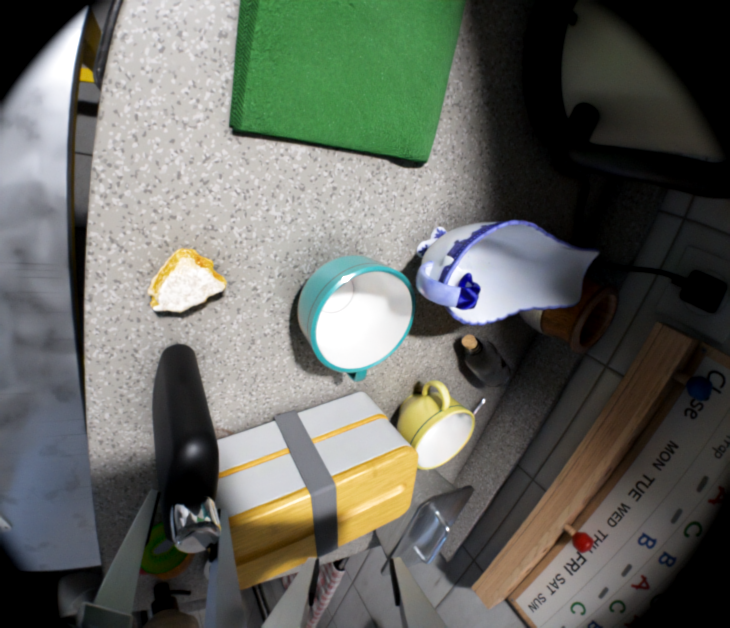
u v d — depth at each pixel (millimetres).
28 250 287
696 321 346
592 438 393
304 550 311
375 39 223
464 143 301
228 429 329
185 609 1458
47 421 363
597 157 243
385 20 220
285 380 333
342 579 919
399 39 230
